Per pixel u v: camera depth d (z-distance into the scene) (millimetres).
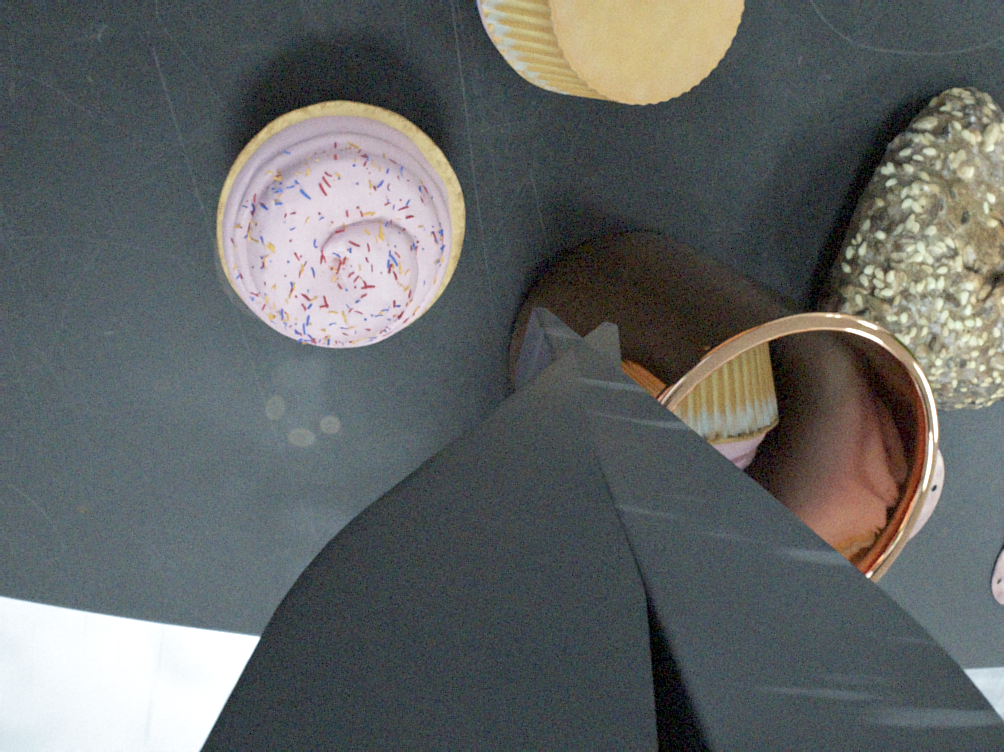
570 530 54
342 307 194
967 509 346
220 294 242
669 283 213
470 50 234
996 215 255
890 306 260
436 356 264
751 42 251
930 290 257
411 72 233
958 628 376
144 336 241
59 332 235
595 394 76
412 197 195
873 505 210
